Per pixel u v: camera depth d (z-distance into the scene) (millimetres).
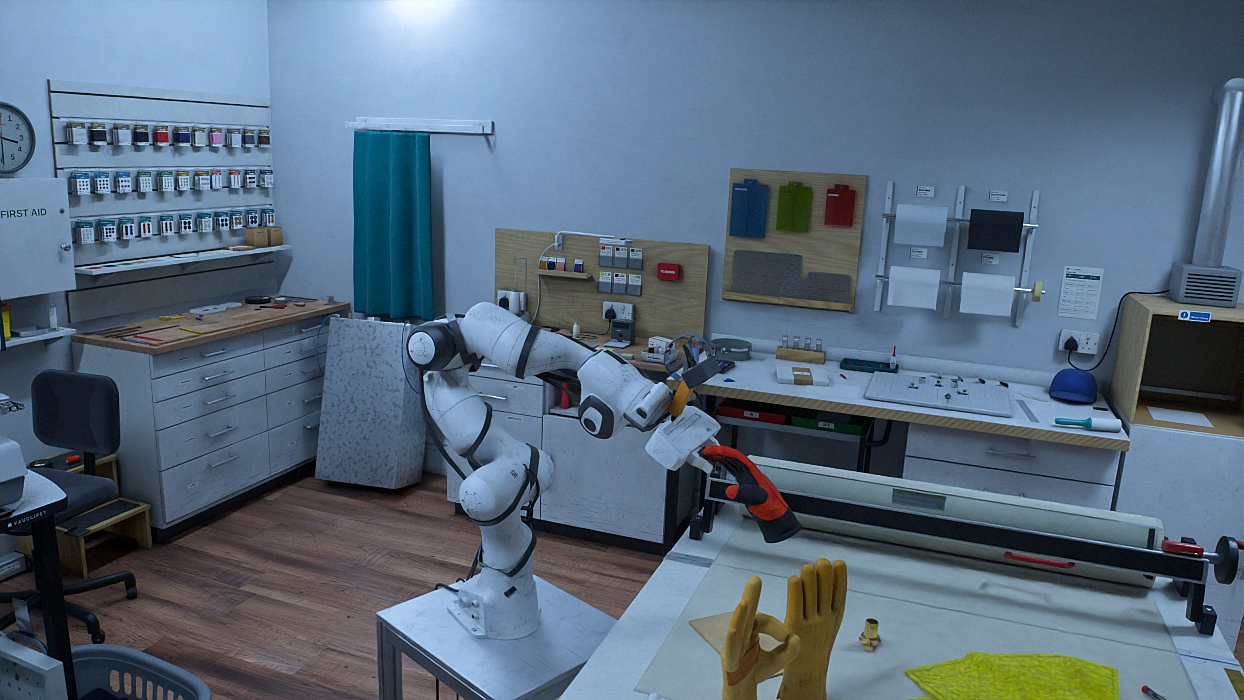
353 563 3757
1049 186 3517
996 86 3512
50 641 1929
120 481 3839
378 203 4508
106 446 3188
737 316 4078
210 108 4345
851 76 3697
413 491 4567
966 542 1798
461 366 1898
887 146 3703
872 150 3727
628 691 1422
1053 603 1762
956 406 3209
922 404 3243
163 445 3729
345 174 4669
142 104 3970
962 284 3564
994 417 3149
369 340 4444
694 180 4021
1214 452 3044
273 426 4364
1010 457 3187
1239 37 3189
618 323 4058
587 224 4246
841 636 1612
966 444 3232
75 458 3639
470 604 1935
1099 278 3516
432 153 4462
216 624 3227
